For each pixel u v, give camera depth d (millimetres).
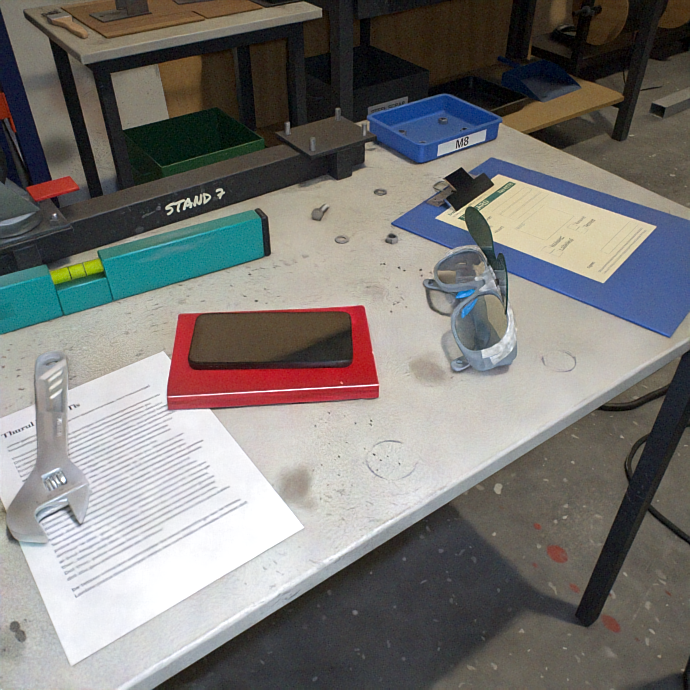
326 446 551
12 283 638
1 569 467
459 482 526
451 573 1330
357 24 2776
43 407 570
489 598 1290
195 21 1590
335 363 593
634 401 1662
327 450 547
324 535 487
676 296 699
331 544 482
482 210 833
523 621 1256
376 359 631
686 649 1216
